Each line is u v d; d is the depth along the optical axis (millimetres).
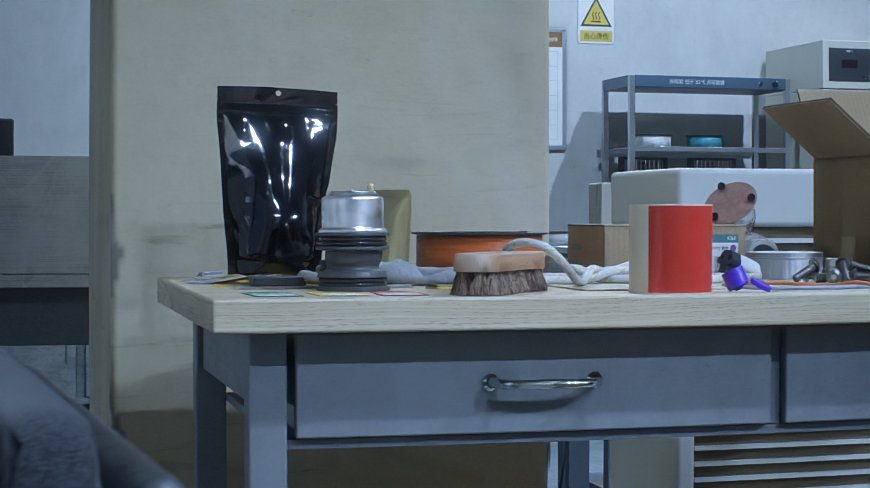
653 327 2030
